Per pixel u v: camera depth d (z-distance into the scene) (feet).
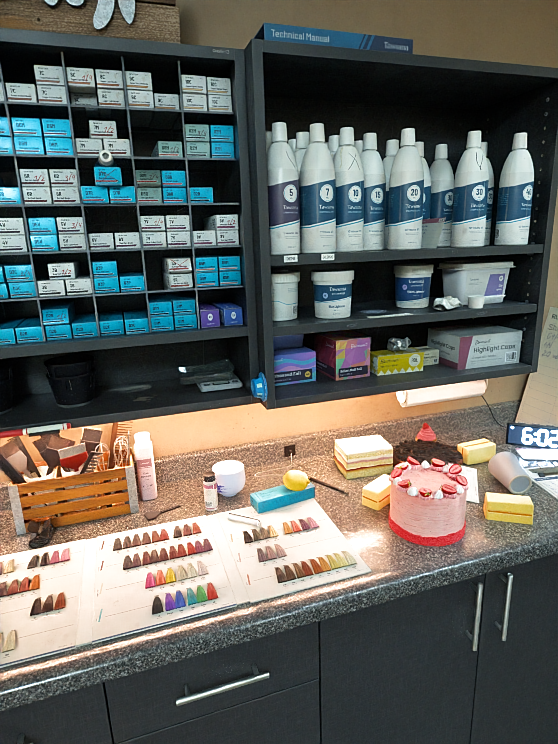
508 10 4.593
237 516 3.857
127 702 2.820
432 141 4.636
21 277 3.230
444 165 4.353
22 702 2.504
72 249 3.287
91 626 2.845
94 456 3.791
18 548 3.633
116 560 3.434
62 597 3.039
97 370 4.172
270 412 4.823
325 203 3.480
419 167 3.686
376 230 3.896
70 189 3.198
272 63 3.295
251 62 3.107
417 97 4.217
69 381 3.603
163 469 4.526
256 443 4.797
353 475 4.513
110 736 2.840
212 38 3.867
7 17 2.830
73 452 3.844
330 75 3.576
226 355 4.503
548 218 4.099
